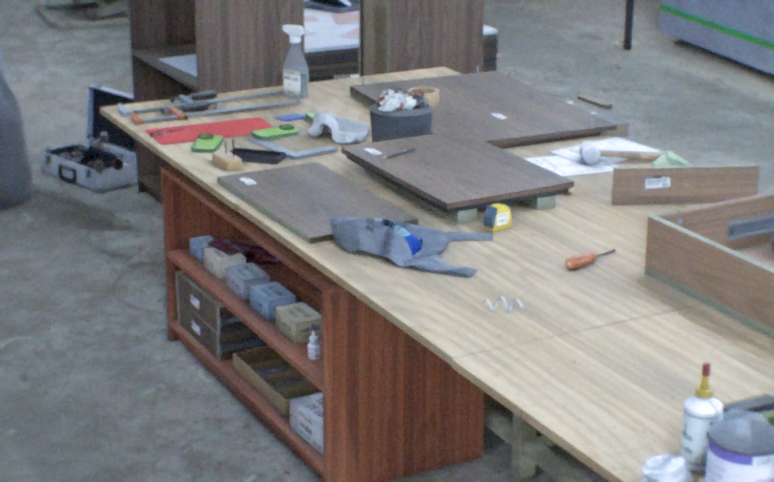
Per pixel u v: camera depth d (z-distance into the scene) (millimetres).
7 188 6613
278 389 4670
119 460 4499
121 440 4619
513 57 9461
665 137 7785
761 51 8892
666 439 3053
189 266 5073
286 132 5106
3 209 6654
